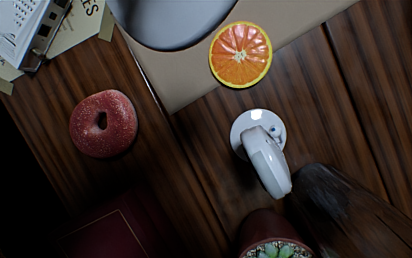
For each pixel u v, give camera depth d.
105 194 0.276
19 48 0.226
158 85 0.240
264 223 0.204
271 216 0.216
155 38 0.066
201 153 0.249
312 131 0.229
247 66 0.219
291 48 0.217
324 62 0.215
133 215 0.206
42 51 0.244
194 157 0.251
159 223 0.245
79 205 0.284
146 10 0.061
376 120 0.219
